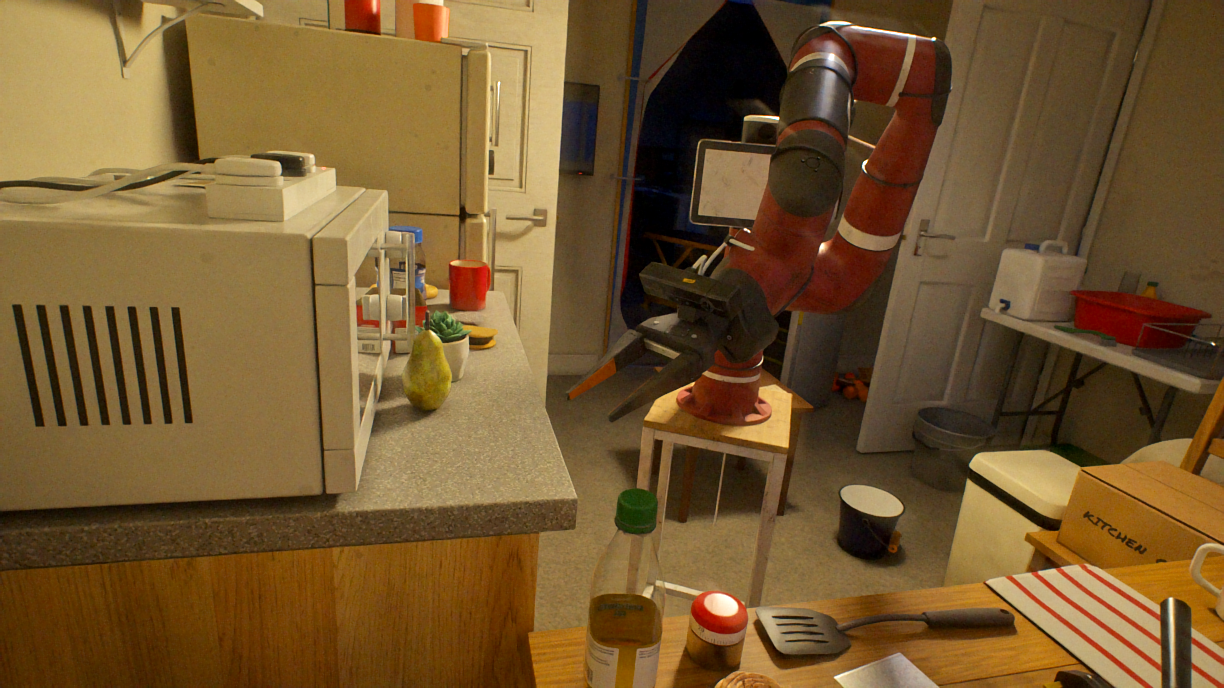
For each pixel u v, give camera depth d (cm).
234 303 56.3
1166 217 259.0
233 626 64.5
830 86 84.1
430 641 70.8
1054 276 251.7
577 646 70.9
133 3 116.1
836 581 207.3
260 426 60.1
